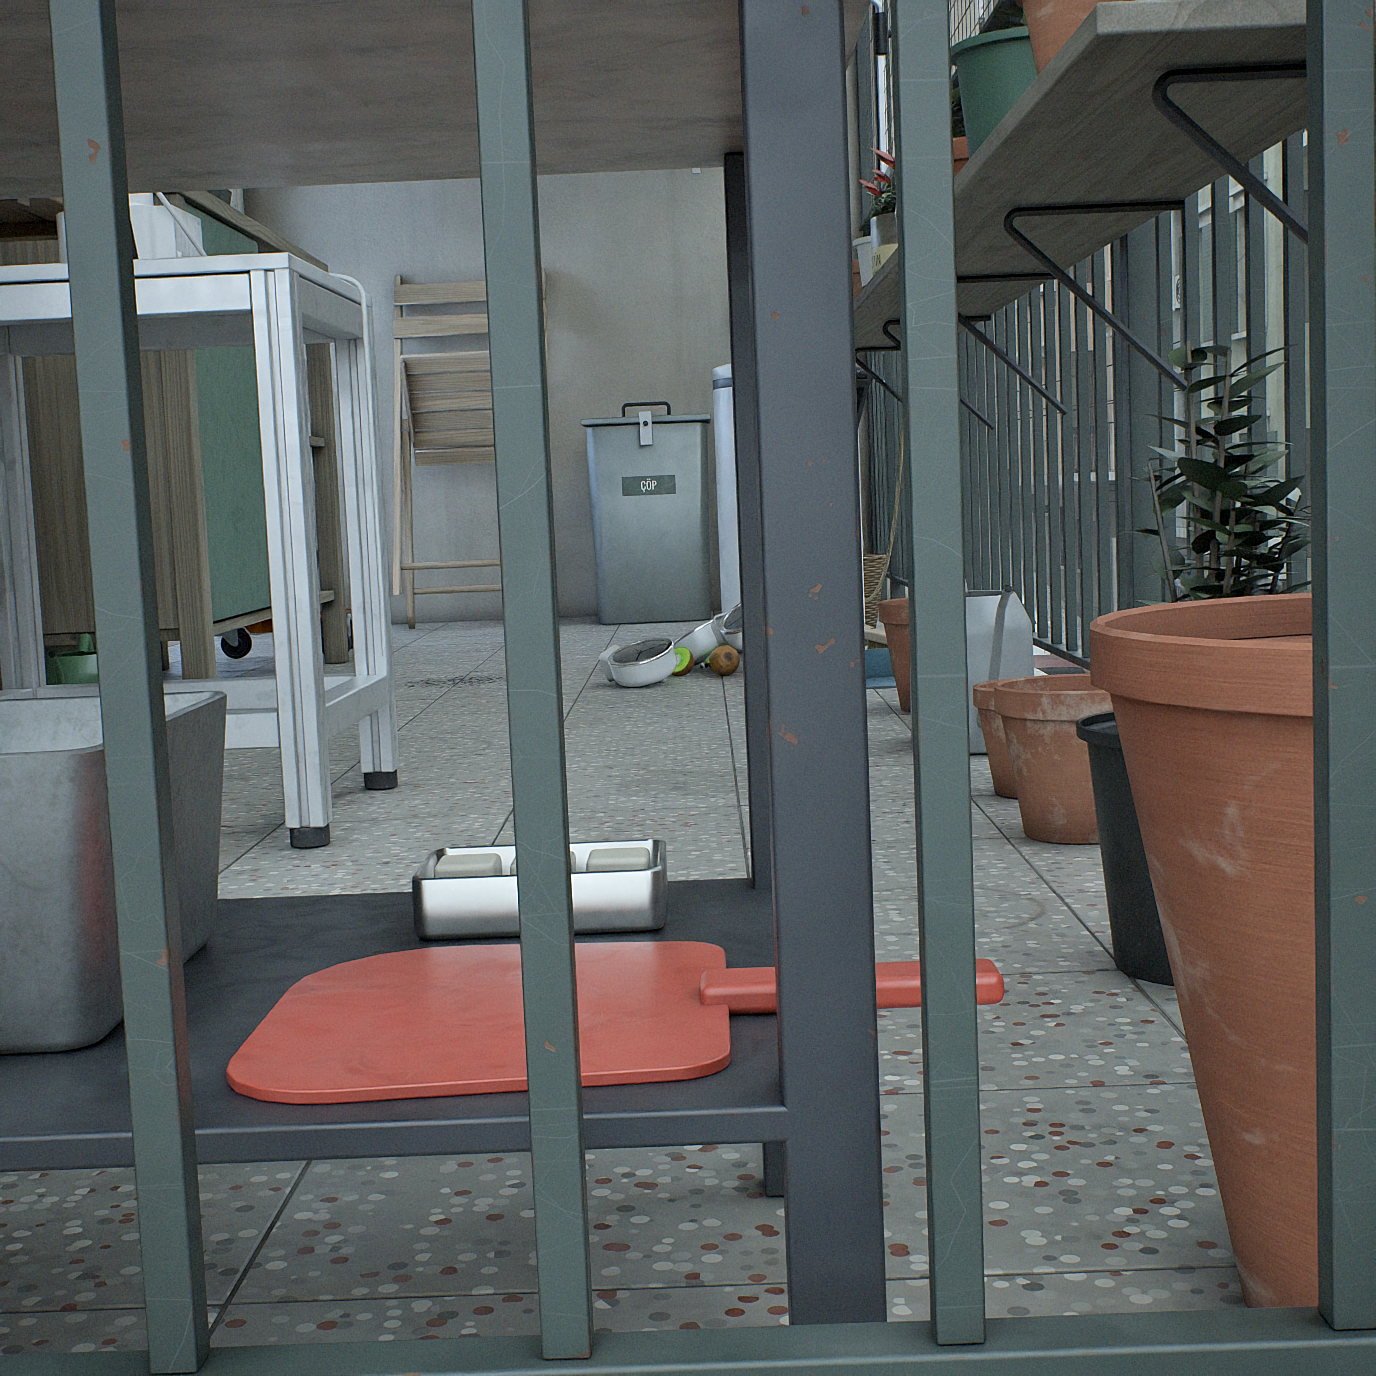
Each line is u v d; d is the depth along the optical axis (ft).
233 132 2.548
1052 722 5.714
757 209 1.834
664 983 2.360
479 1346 1.778
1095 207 5.982
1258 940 2.264
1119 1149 3.171
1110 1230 2.833
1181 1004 2.516
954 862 1.691
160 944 1.704
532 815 1.690
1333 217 1.631
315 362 13.378
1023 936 4.667
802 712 1.883
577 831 6.394
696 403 17.528
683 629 15.503
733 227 2.865
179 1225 1.731
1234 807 2.236
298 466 6.151
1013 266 7.712
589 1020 2.208
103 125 1.632
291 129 2.545
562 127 2.611
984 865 5.544
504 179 1.634
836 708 1.882
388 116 2.487
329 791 6.364
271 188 17.361
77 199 1.638
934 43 1.619
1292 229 4.056
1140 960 4.212
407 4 1.932
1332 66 1.618
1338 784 1.681
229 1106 2.000
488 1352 1.765
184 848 2.565
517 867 1.696
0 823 2.158
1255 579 4.107
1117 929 4.281
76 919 2.184
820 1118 1.925
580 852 2.930
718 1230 2.898
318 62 2.168
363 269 17.429
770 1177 3.015
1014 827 6.123
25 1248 2.945
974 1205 1.723
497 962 2.503
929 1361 1.721
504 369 1.650
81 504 9.783
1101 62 3.951
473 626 16.977
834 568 1.868
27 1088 2.093
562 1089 1.715
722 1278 2.721
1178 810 2.339
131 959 1.706
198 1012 2.380
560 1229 1.728
